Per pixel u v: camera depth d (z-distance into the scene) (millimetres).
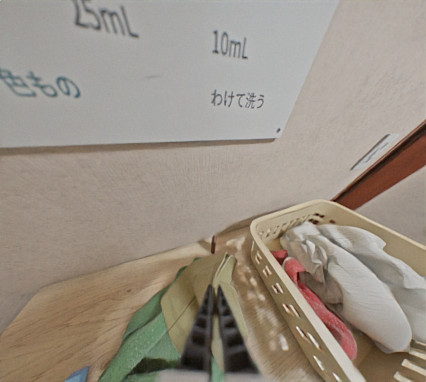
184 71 93
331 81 144
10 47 65
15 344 184
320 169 289
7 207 126
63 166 116
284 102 136
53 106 84
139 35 75
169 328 168
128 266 286
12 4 58
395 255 227
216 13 79
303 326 158
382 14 114
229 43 90
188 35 81
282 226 314
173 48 83
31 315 212
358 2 102
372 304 157
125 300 231
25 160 104
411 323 160
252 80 111
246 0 79
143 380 136
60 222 159
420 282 185
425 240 698
